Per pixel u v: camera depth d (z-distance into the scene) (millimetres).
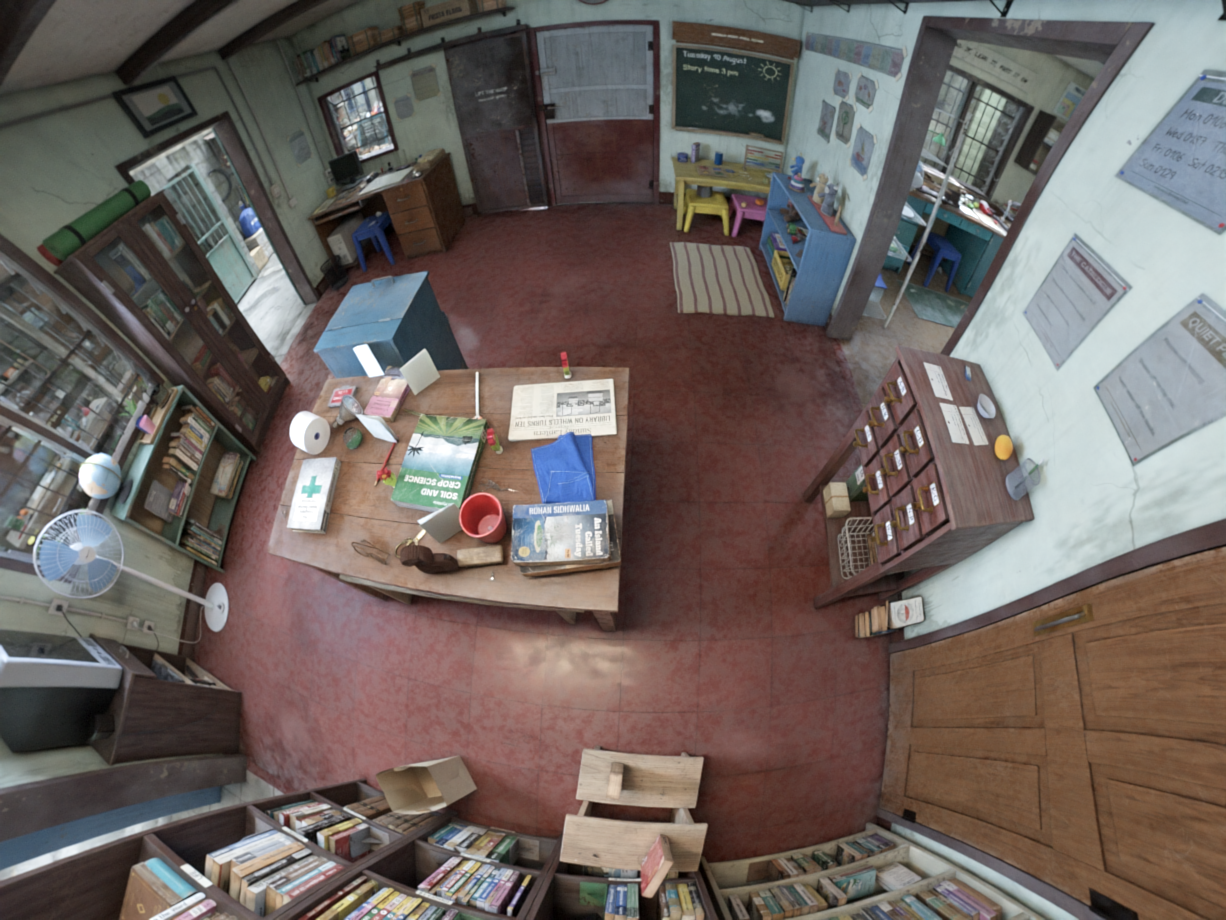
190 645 1343
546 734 1374
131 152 676
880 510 1146
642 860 747
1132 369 353
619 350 2291
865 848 816
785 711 1370
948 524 768
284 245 2225
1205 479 216
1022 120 1344
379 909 393
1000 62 1069
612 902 626
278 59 1233
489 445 1149
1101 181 318
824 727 1308
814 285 2116
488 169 2809
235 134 1232
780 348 2281
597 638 1573
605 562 922
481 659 1529
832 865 771
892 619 1236
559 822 1164
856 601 1571
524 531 932
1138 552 331
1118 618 350
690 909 571
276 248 2225
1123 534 377
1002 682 677
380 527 1034
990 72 1163
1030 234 585
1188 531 236
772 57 1744
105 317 811
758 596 1625
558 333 2376
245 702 1269
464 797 1203
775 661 1483
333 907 341
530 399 1211
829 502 1574
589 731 1381
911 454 947
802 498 1829
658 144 2635
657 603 1636
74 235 514
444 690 1454
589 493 1048
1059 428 608
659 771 1096
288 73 1381
